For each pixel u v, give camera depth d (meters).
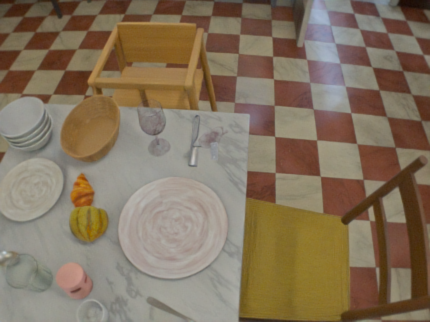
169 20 2.509
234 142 0.926
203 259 0.726
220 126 0.957
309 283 0.980
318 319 0.917
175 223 0.785
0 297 0.681
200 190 0.822
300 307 0.941
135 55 1.291
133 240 0.752
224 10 2.590
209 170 0.876
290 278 0.990
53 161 0.891
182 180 0.835
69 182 0.853
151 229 0.776
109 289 0.702
